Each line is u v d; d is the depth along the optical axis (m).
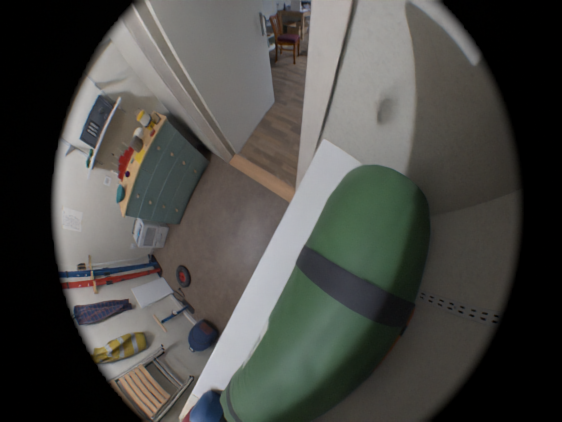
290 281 0.150
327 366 0.074
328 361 0.076
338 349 0.077
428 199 0.237
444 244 0.181
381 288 0.081
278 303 0.147
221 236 1.369
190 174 1.265
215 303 1.244
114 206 0.599
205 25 0.305
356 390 0.153
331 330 0.086
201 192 1.457
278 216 1.390
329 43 0.119
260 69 1.020
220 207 1.421
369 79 0.144
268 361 0.099
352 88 0.180
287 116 1.591
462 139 0.073
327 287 0.104
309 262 0.134
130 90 0.348
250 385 0.087
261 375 0.091
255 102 1.285
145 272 0.998
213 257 1.333
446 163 0.132
